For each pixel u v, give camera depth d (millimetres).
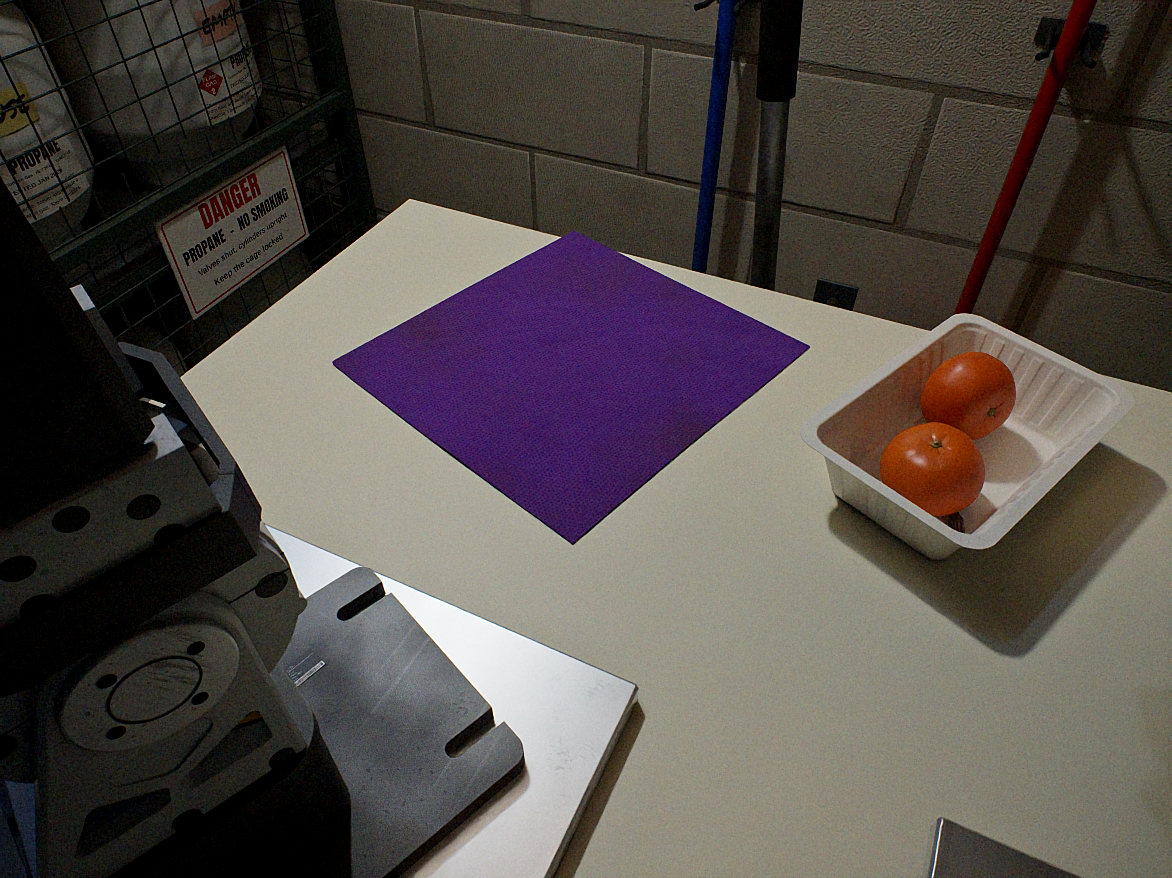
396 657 360
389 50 1388
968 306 1162
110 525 171
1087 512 447
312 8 1329
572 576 418
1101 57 961
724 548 430
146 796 242
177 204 1178
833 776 344
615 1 1169
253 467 474
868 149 1145
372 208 1583
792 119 1164
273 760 254
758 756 351
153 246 1178
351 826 309
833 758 350
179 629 195
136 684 196
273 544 221
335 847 304
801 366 537
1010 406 462
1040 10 958
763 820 332
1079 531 438
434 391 519
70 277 1163
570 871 318
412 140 1490
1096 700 368
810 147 1178
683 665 382
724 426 497
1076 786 341
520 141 1389
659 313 578
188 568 188
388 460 477
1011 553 427
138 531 176
